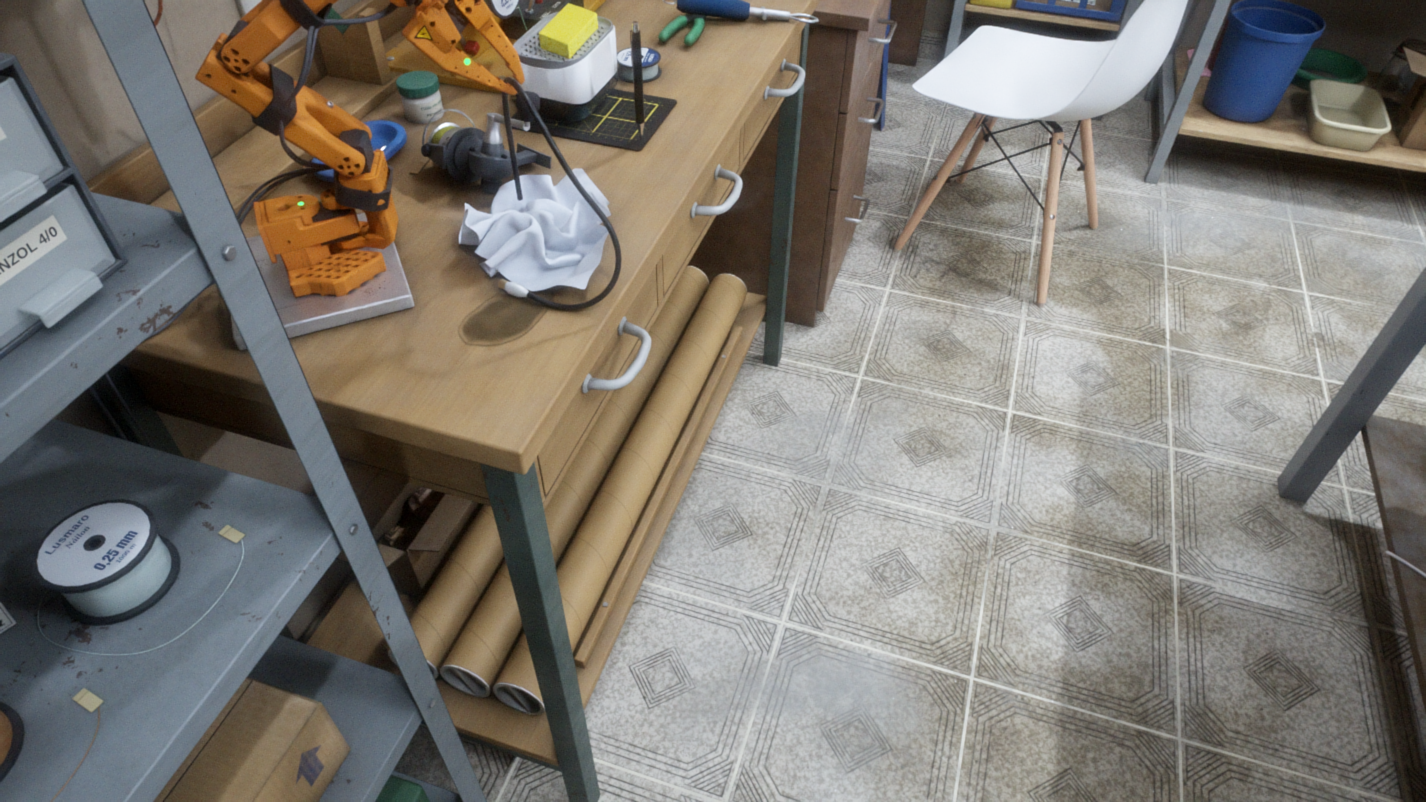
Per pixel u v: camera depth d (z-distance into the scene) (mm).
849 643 1588
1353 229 2482
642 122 1079
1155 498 1819
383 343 842
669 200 1012
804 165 1885
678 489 1607
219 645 712
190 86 1028
